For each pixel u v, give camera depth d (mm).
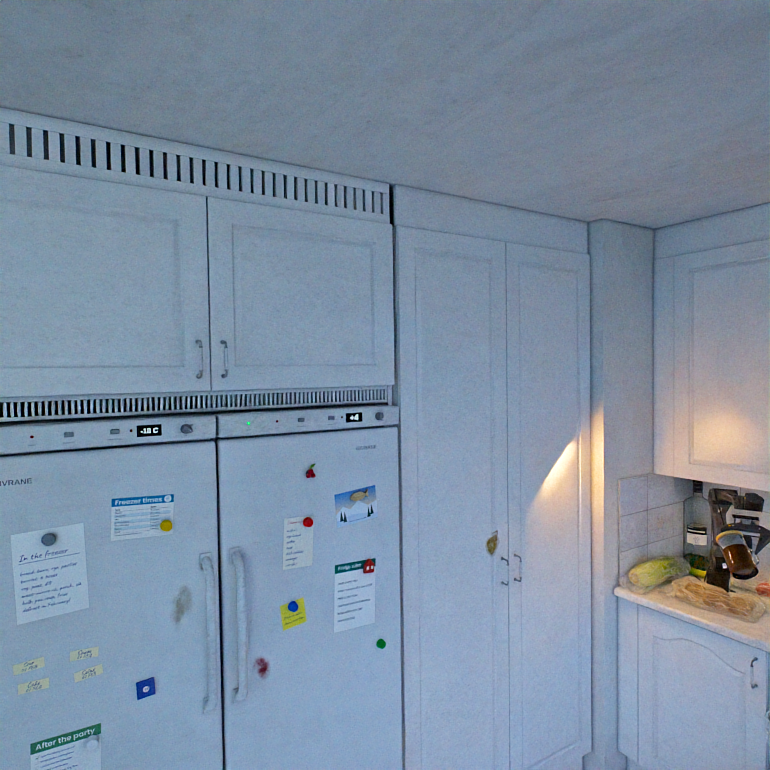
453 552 2075
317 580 1718
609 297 2444
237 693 1562
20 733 1312
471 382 2108
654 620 2357
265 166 1686
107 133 1457
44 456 1331
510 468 2224
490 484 2168
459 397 2078
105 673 1407
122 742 1430
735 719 2095
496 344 2173
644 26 1055
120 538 1420
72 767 1370
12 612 1300
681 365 2507
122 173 1477
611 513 2475
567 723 2432
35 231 1359
